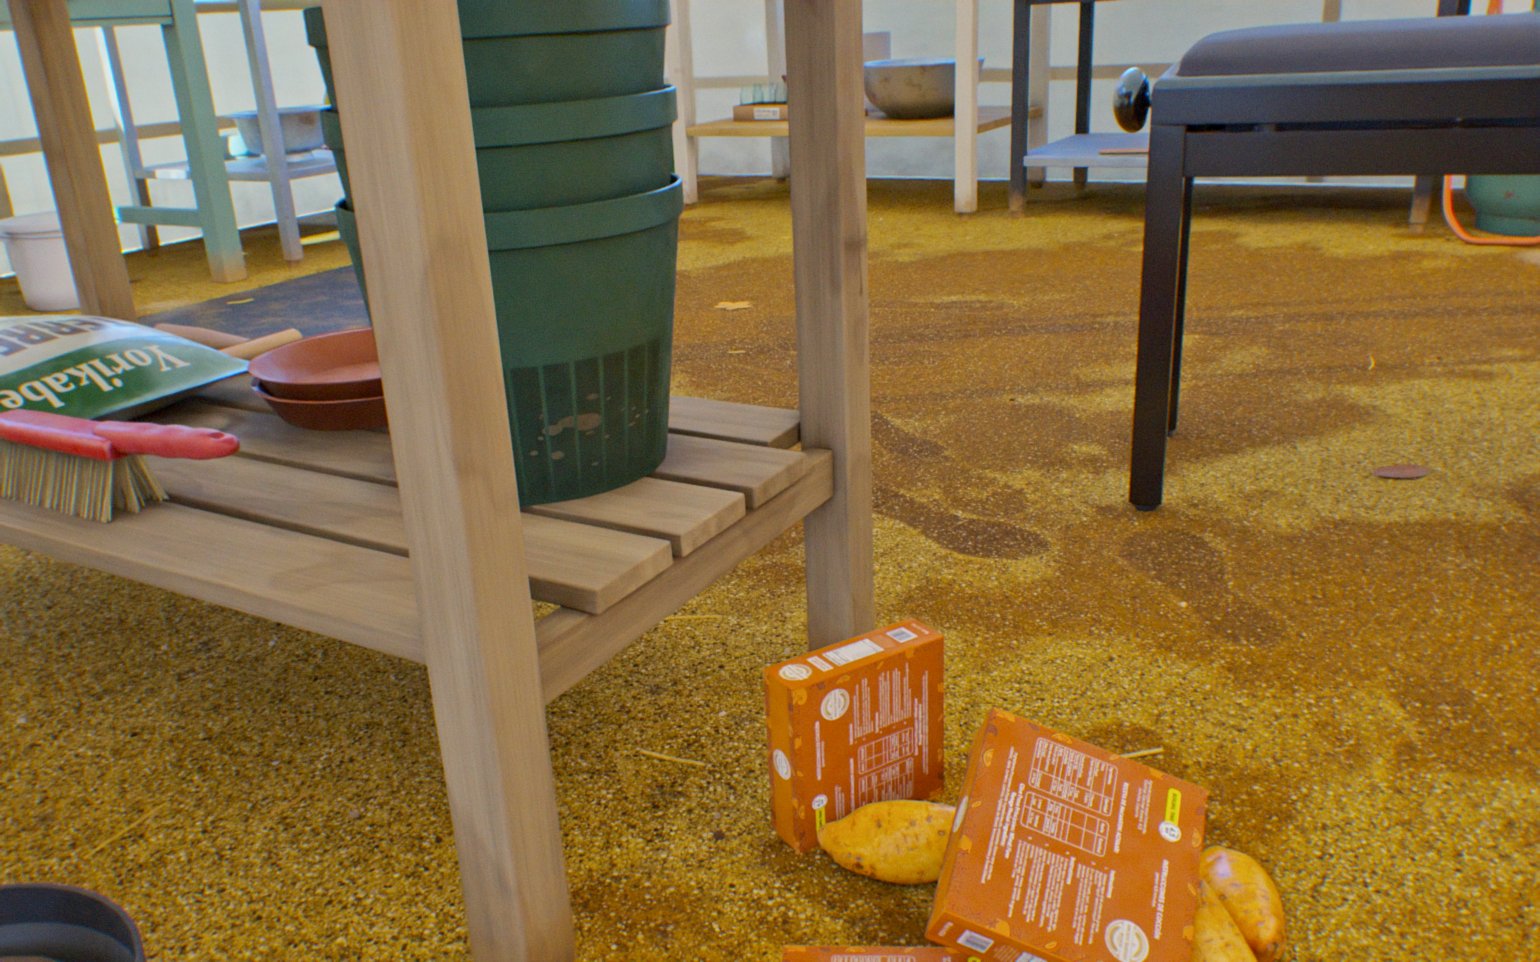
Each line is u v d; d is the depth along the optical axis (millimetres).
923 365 2028
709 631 1197
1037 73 3673
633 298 873
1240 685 1052
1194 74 1254
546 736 730
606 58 809
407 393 635
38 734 1085
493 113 781
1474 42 1164
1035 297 2438
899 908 816
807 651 1149
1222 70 1244
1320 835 862
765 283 2704
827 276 982
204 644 1230
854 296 996
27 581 1401
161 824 950
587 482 905
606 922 819
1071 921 650
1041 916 649
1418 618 1143
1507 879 810
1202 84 1236
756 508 934
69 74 1438
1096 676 1078
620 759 998
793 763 851
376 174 597
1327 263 2580
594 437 893
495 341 647
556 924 765
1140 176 3811
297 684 1144
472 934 762
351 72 584
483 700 683
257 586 793
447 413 626
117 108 3362
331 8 577
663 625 1214
